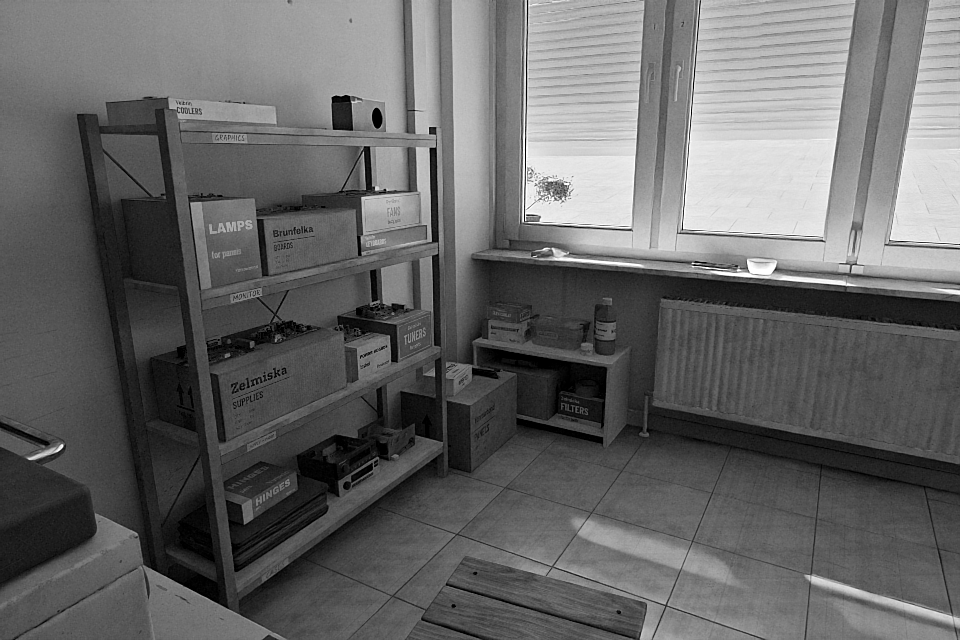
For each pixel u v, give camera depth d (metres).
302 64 1.917
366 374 1.905
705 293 2.515
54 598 0.442
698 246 2.491
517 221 2.865
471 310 2.896
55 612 0.443
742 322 2.345
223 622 0.584
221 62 1.675
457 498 2.201
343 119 1.817
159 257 1.410
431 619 1.017
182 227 1.278
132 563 0.490
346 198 1.812
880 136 2.113
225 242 1.402
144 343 1.585
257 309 1.885
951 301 2.116
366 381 1.864
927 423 2.116
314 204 1.800
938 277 2.139
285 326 1.783
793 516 2.085
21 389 1.354
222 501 1.454
